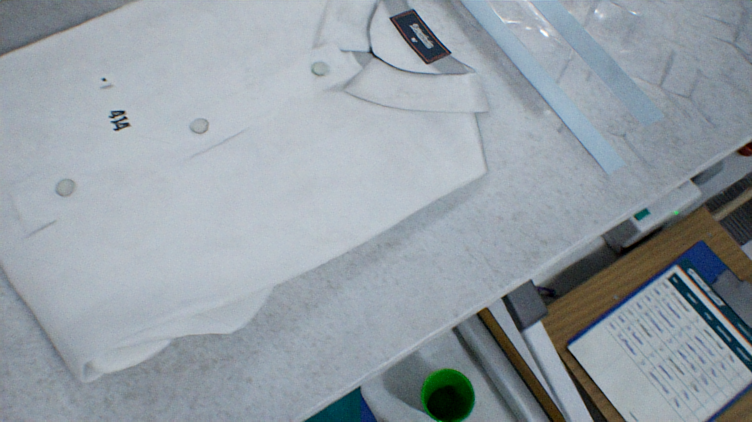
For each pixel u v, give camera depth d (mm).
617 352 1052
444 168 370
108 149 370
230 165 367
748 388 1031
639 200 376
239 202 356
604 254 1199
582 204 374
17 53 379
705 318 1077
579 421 923
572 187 379
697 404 1020
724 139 393
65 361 317
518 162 385
